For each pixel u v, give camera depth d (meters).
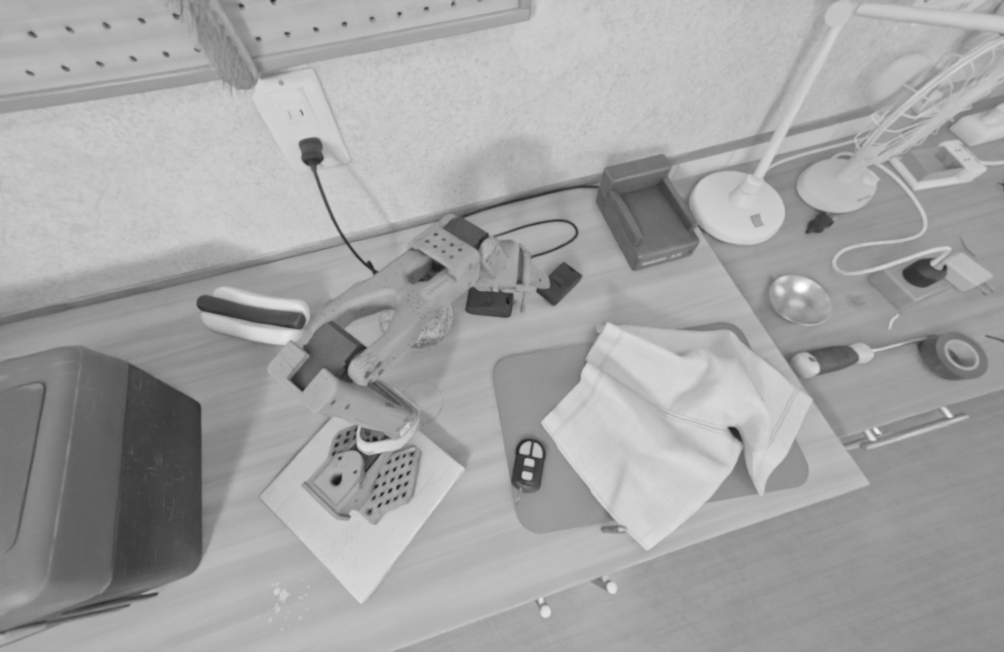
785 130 0.579
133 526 0.377
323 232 0.623
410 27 0.398
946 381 0.577
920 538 1.189
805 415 0.510
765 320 0.624
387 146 0.528
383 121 0.498
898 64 0.581
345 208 0.595
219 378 0.550
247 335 0.542
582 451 0.490
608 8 0.459
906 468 1.271
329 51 0.391
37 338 0.583
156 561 0.392
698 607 1.124
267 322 0.545
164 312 0.597
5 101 0.361
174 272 0.608
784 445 0.487
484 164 0.599
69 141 0.425
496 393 0.528
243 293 0.559
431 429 0.514
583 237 0.640
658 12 0.480
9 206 0.465
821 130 0.754
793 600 1.128
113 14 0.335
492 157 0.592
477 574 0.443
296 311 0.549
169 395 0.475
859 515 1.216
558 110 0.555
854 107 0.729
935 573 1.153
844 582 1.145
